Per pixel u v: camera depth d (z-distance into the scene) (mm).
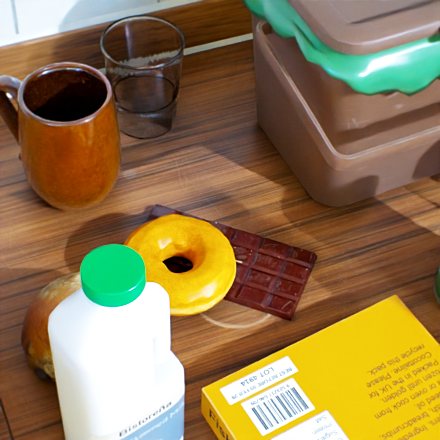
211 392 810
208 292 871
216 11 1105
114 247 660
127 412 714
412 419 801
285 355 835
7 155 1017
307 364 831
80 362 659
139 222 968
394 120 912
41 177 925
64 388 713
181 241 905
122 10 1068
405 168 985
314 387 817
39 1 1019
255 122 1062
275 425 793
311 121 829
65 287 840
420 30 819
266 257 938
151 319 669
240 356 875
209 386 813
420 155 979
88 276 644
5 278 919
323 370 827
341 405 807
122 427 724
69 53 1067
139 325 664
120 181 1001
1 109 943
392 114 904
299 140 964
